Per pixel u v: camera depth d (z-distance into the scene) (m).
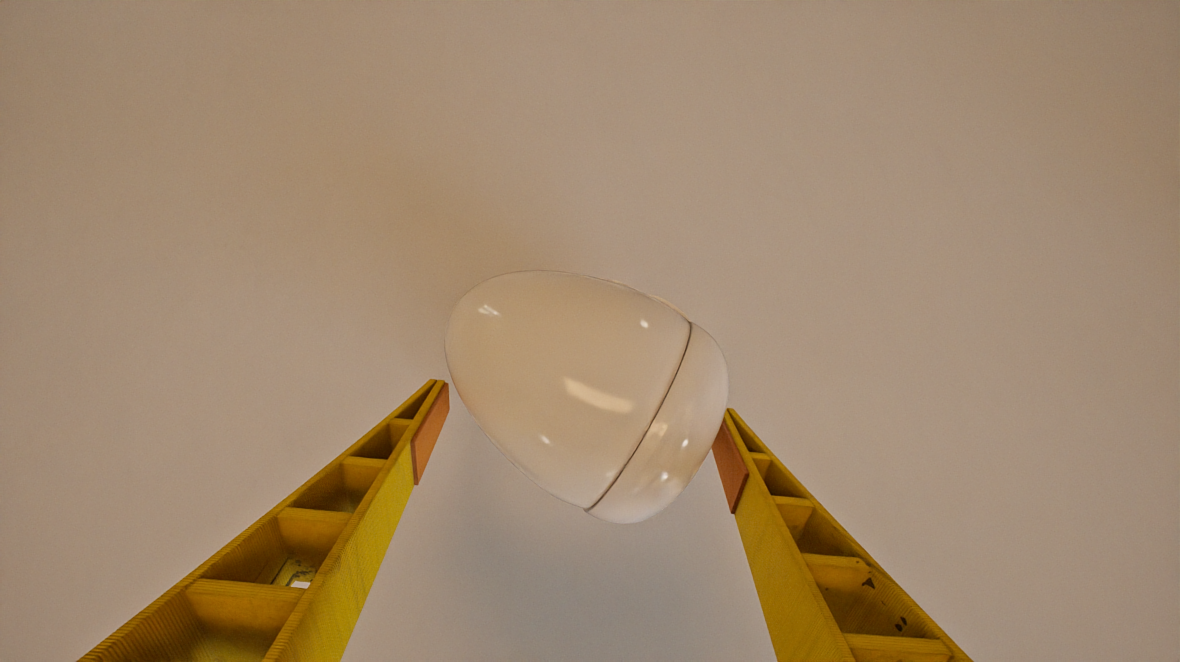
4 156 0.166
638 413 0.091
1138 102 0.181
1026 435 0.146
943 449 0.145
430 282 0.156
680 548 0.136
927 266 0.161
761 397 0.148
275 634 0.065
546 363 0.094
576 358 0.093
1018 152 0.174
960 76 0.183
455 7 0.187
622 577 0.134
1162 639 0.132
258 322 0.152
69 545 0.133
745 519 0.097
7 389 0.145
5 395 0.144
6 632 0.127
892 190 0.168
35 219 0.160
